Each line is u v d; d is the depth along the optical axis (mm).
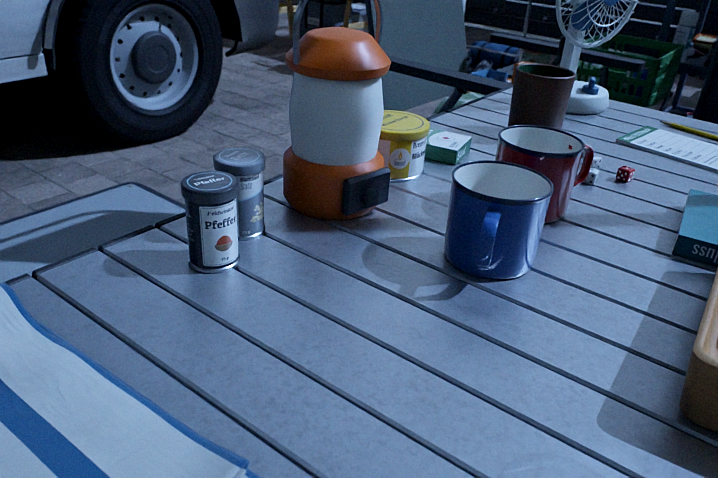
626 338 478
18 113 2958
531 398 413
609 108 1053
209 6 2697
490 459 365
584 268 569
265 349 444
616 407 410
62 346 420
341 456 360
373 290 515
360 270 541
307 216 625
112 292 488
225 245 514
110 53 2423
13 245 1898
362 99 569
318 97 563
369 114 579
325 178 591
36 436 350
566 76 868
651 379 437
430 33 1822
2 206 2122
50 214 2087
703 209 649
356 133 580
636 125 974
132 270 525
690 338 483
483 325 481
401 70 1497
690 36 2396
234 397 396
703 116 2207
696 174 800
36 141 2661
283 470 348
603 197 715
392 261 558
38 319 452
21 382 386
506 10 5633
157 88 2687
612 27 5137
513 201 498
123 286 496
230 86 3588
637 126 969
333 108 564
